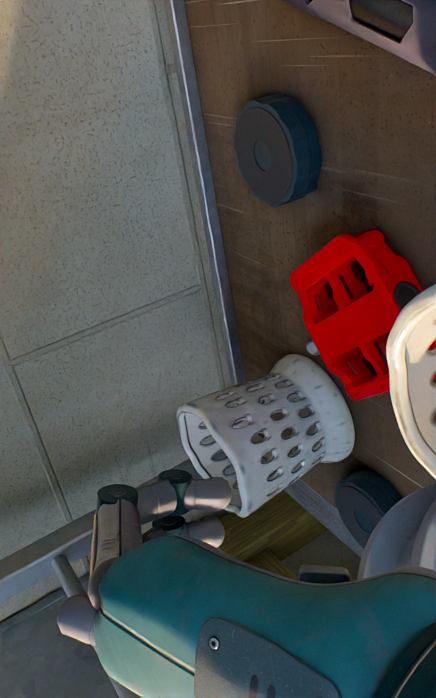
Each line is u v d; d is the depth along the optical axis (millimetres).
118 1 528
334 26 340
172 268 654
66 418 649
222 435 439
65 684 619
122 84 555
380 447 465
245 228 506
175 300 671
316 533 830
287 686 144
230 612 159
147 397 697
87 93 541
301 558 981
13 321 579
